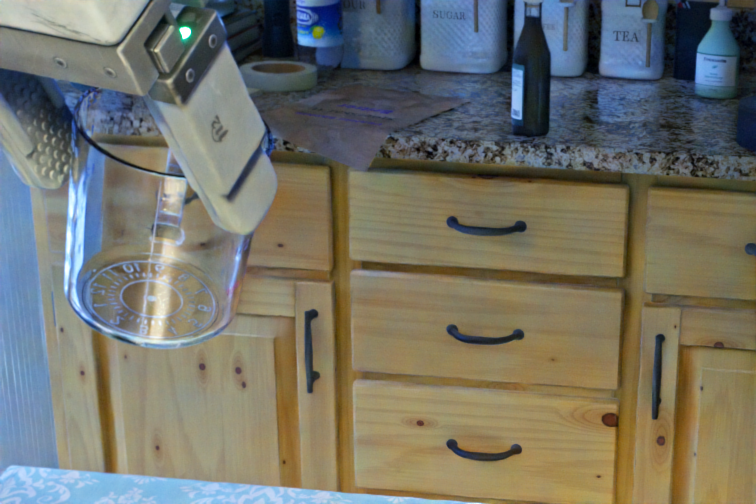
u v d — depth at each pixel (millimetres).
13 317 2878
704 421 2313
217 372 2365
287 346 2347
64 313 2352
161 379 2379
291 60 2615
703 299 2263
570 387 2336
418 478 2395
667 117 2330
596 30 2686
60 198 2284
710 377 2286
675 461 2357
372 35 2543
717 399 2298
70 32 462
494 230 2194
